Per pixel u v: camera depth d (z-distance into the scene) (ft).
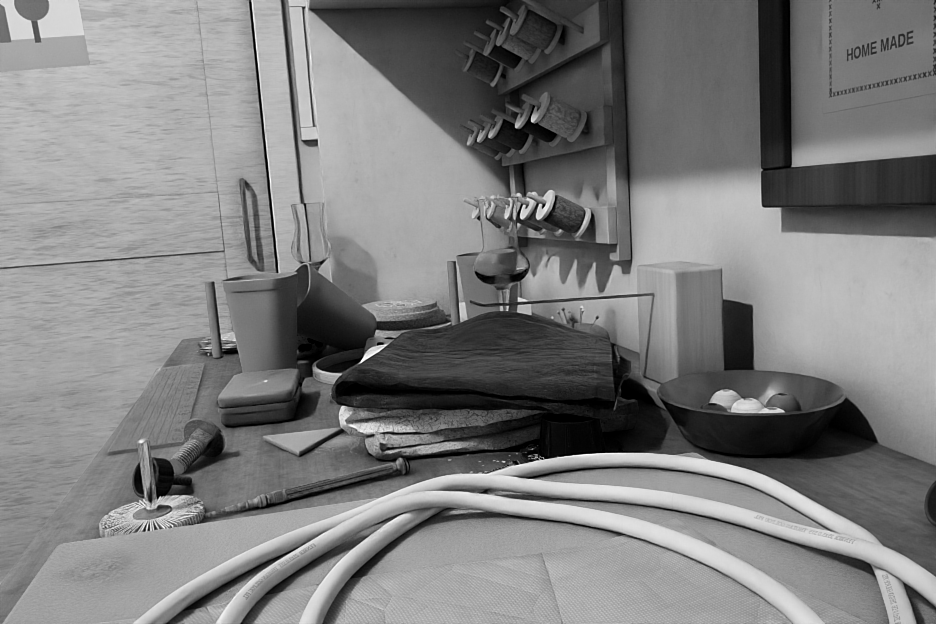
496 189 3.651
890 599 0.840
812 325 1.700
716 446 1.511
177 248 5.255
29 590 1.057
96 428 5.282
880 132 1.403
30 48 4.921
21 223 5.016
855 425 1.600
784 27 1.609
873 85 1.407
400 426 1.618
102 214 5.122
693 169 2.115
